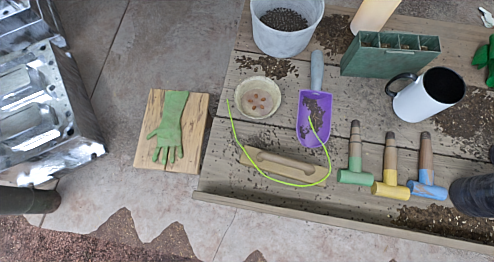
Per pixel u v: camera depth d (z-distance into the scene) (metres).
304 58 0.655
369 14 0.596
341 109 0.614
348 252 1.088
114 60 1.368
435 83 0.554
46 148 1.016
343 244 1.097
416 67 0.577
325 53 0.659
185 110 0.961
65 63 1.224
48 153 1.036
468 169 0.570
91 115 1.228
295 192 0.558
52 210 1.126
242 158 0.512
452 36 0.672
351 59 0.569
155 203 1.152
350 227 0.470
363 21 0.621
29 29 1.231
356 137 0.568
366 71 0.610
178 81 1.329
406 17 0.691
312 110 0.608
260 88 0.625
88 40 1.408
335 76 0.639
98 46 1.396
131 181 1.181
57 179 1.187
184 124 0.944
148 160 0.906
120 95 1.309
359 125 0.581
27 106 1.041
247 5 0.705
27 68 1.098
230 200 0.486
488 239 0.524
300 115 0.585
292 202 0.552
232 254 1.089
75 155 1.155
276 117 0.609
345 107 0.616
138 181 1.181
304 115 0.600
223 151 0.585
